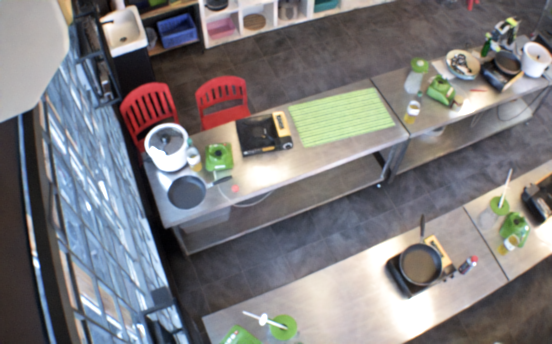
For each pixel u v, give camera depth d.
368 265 2.608
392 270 2.545
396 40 4.804
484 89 3.377
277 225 3.616
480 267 2.592
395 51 4.707
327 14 4.984
